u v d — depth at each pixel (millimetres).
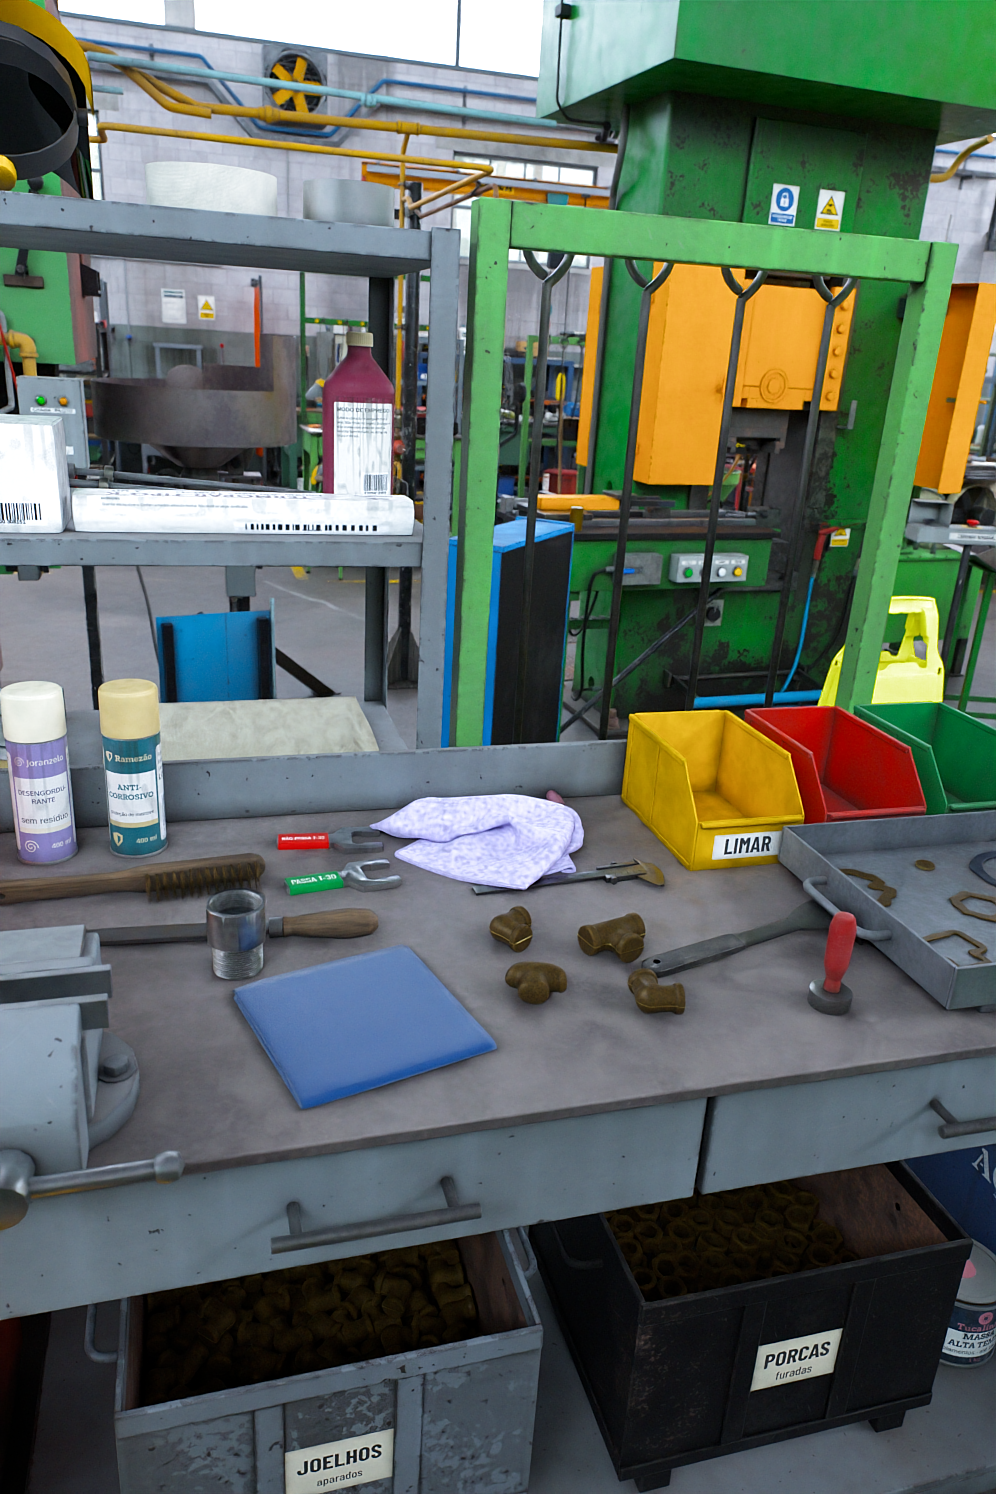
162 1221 836
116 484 1491
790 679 4513
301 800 1367
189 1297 1333
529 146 11079
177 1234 845
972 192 12568
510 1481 1180
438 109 3936
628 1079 910
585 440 4479
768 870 1300
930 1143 1054
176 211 1159
